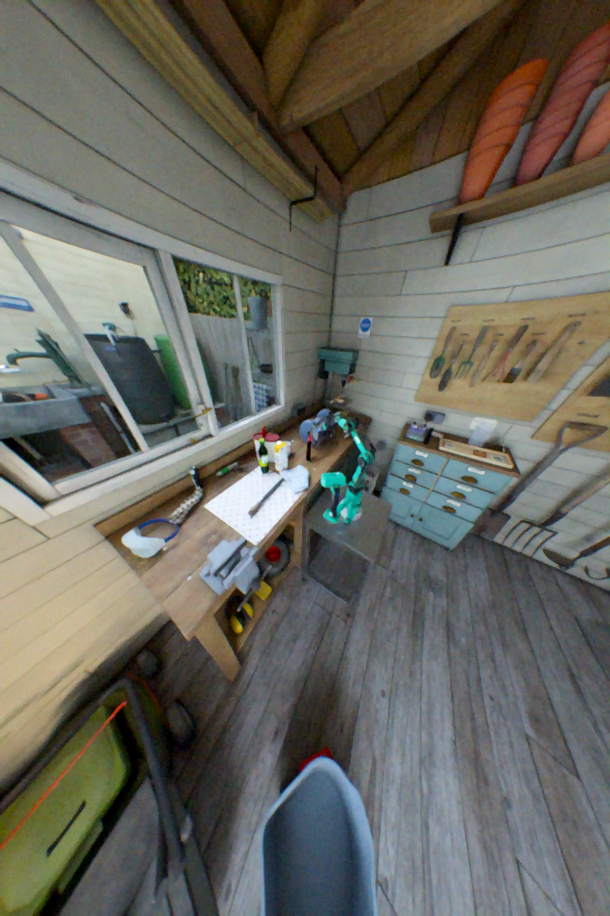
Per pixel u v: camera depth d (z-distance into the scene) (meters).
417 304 1.492
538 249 1.181
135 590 1.089
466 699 1.184
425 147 1.242
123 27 0.624
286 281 1.274
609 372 1.229
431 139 1.225
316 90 0.866
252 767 0.991
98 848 0.838
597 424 1.326
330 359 1.653
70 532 0.797
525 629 1.461
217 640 0.857
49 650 0.897
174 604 0.684
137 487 0.920
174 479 1.050
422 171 1.271
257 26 0.835
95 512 0.832
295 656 1.247
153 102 0.693
